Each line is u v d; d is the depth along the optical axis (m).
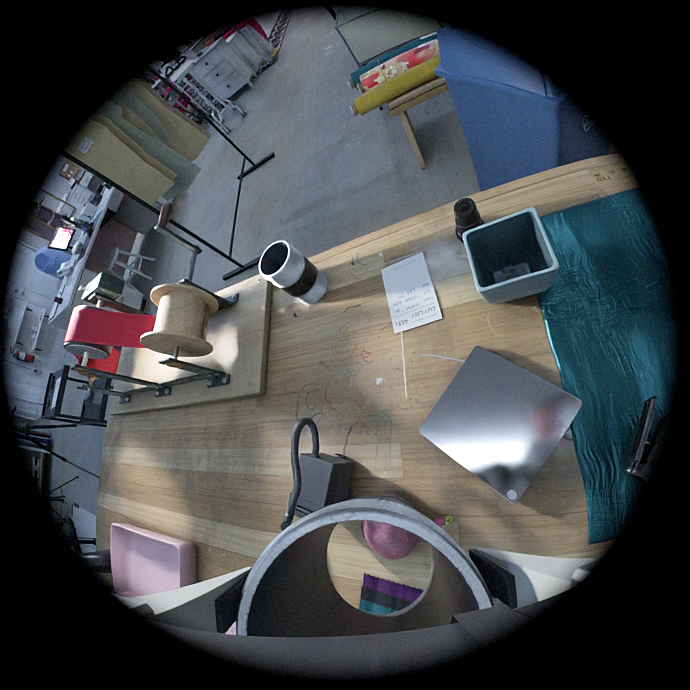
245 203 2.656
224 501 0.538
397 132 1.925
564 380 0.327
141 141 1.587
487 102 0.895
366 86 1.392
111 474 0.792
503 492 0.311
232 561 0.488
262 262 0.510
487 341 0.388
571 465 0.299
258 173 2.719
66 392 3.943
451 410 0.370
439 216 0.484
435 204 1.592
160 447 0.693
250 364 0.583
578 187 0.377
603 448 0.286
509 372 0.348
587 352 0.322
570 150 0.860
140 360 0.840
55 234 2.694
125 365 0.889
